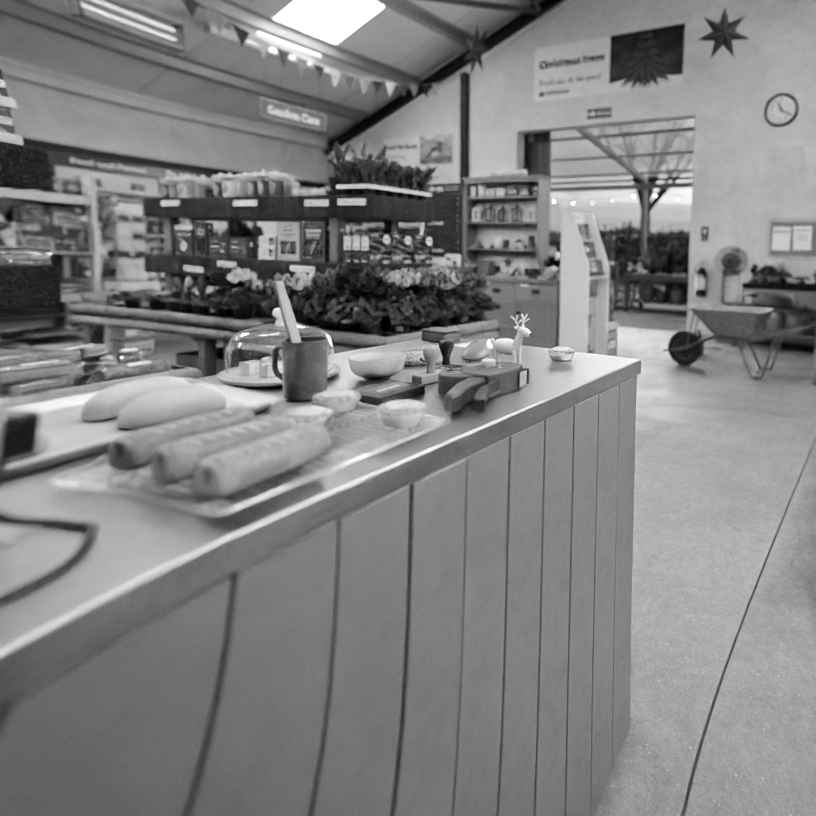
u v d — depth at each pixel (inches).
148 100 346.24
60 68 318.02
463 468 33.31
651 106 328.01
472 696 35.41
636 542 92.54
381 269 133.03
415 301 132.98
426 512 30.79
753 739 58.51
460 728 34.62
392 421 31.77
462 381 39.45
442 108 397.34
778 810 53.35
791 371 229.96
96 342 177.76
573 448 45.31
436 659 32.22
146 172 345.27
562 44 352.58
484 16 360.06
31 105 313.74
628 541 56.24
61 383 81.20
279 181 153.43
